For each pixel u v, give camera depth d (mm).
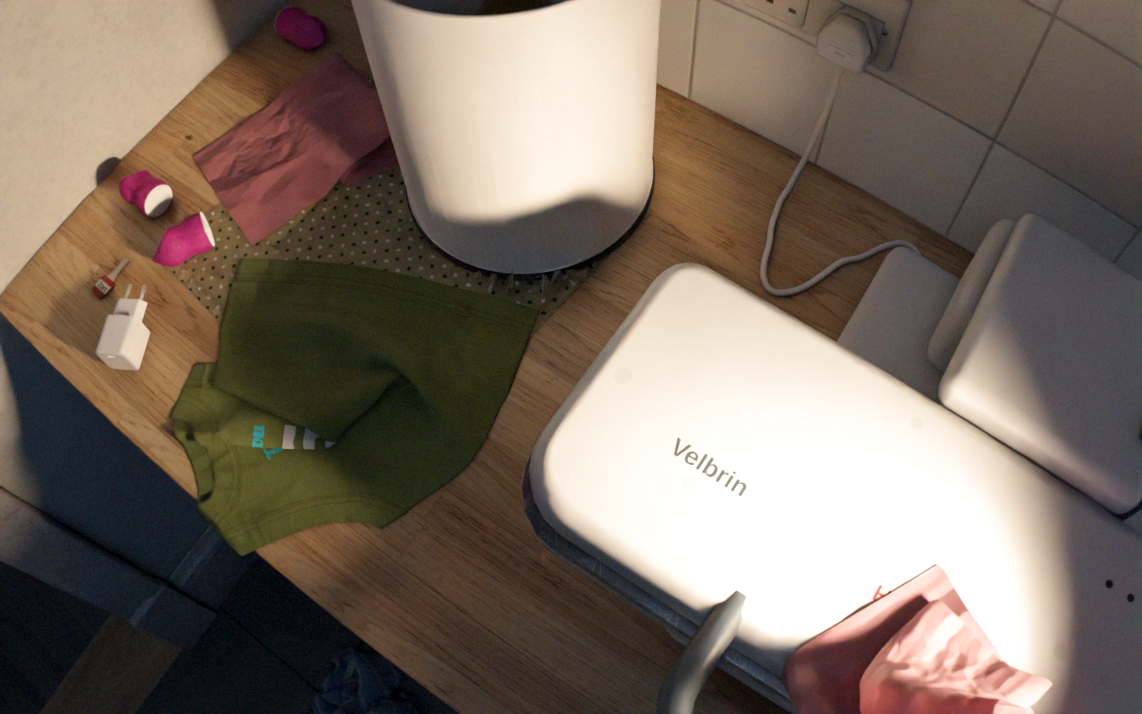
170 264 841
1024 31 608
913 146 783
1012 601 537
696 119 917
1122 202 666
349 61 972
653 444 593
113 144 908
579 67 615
